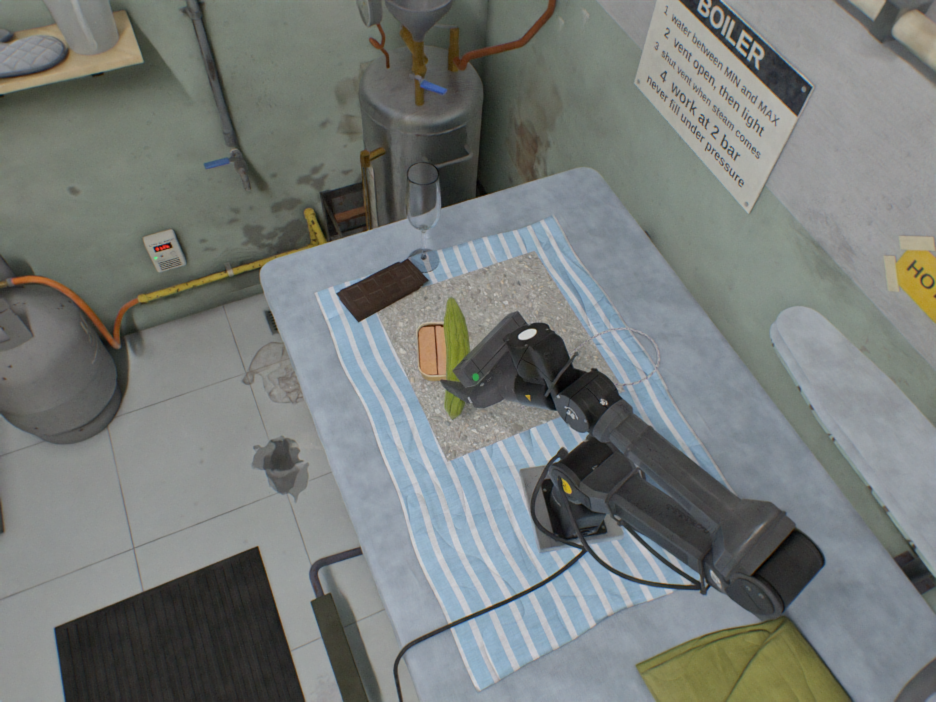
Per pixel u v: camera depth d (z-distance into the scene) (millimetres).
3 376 1731
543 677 983
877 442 914
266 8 1643
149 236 1993
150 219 1961
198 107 1763
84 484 1999
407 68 1610
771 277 1230
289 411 2146
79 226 1885
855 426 925
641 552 1081
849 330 1109
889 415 936
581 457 978
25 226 1819
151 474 2023
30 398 1802
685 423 1201
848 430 921
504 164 2115
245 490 2009
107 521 1946
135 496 1987
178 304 2256
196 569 1888
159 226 1992
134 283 2114
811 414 1249
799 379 983
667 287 1357
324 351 1250
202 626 1808
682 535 867
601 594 1045
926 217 928
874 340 1070
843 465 1218
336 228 1991
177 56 1643
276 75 1784
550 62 1678
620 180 1567
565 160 1765
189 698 1720
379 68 1612
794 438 1197
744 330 1343
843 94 982
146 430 2094
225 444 2081
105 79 1615
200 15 1565
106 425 2088
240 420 2124
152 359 2223
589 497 947
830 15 961
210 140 1848
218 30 1636
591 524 1037
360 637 1814
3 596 1831
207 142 1849
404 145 1589
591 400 865
